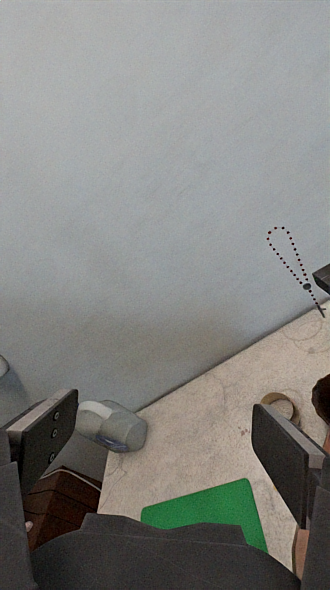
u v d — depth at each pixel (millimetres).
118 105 356
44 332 571
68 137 373
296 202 441
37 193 413
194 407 582
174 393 670
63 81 339
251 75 345
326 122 379
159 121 368
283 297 551
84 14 306
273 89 354
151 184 414
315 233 474
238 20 316
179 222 450
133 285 516
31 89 342
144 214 439
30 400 700
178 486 465
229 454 442
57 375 650
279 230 467
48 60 327
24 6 300
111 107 356
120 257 481
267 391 480
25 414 80
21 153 381
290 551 301
